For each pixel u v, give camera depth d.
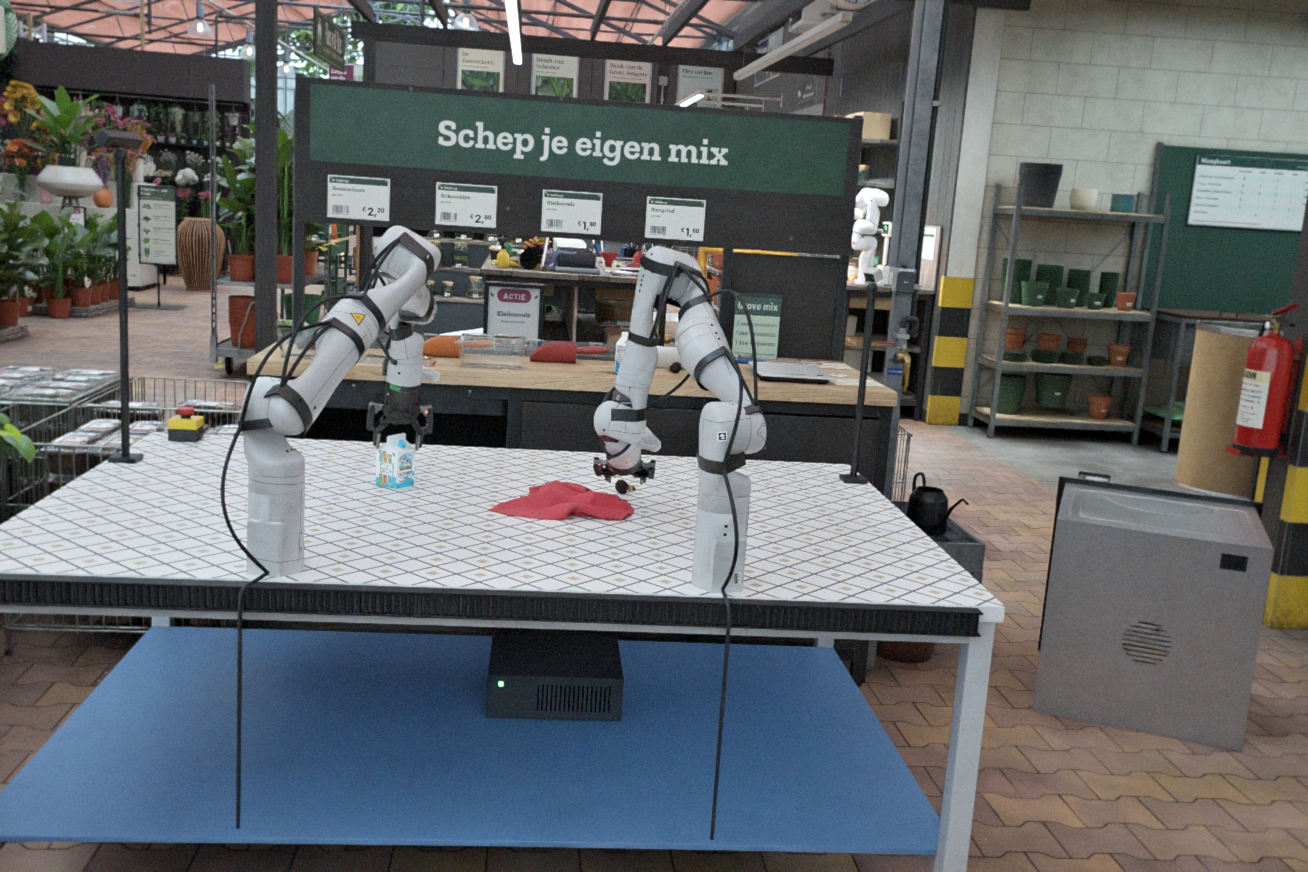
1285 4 8.174
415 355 2.685
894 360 4.272
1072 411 8.581
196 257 14.029
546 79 17.115
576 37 26.988
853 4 9.343
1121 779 3.260
